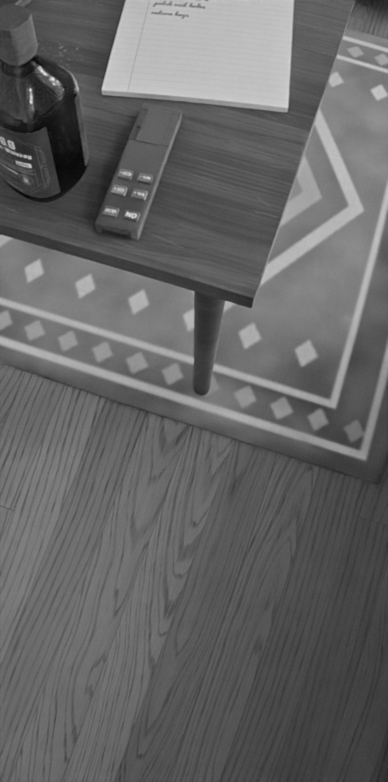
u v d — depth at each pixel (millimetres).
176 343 1200
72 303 1225
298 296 1236
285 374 1182
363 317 1224
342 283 1248
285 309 1227
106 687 999
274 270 1255
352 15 1523
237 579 1062
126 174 762
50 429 1145
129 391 1167
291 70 849
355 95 1418
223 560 1073
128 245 751
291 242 1277
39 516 1093
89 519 1093
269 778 952
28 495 1105
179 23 867
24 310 1219
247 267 743
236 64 840
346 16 892
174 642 1026
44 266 1251
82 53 855
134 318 1216
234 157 796
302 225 1291
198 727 979
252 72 836
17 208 766
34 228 757
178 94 820
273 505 1106
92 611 1041
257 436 1142
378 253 1273
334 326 1216
